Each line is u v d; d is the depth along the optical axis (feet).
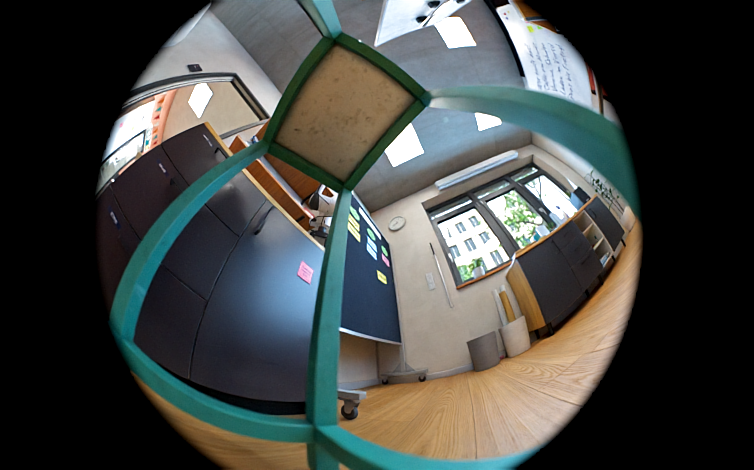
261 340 1.086
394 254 7.703
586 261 1.311
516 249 4.806
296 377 1.150
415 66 4.756
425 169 8.857
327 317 0.794
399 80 1.019
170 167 0.597
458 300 4.737
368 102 1.268
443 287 5.375
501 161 6.881
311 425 0.324
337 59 0.915
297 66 4.487
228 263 1.126
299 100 1.187
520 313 3.068
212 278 0.914
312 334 0.754
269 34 2.516
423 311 5.201
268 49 3.266
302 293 1.875
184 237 0.740
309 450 0.210
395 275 6.901
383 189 9.839
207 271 0.888
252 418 0.207
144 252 0.196
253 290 1.278
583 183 2.528
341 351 3.571
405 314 5.487
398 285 6.494
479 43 2.756
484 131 6.736
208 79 1.519
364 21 2.898
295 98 1.164
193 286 0.709
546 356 0.784
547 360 0.657
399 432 0.648
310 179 4.323
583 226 1.932
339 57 0.900
